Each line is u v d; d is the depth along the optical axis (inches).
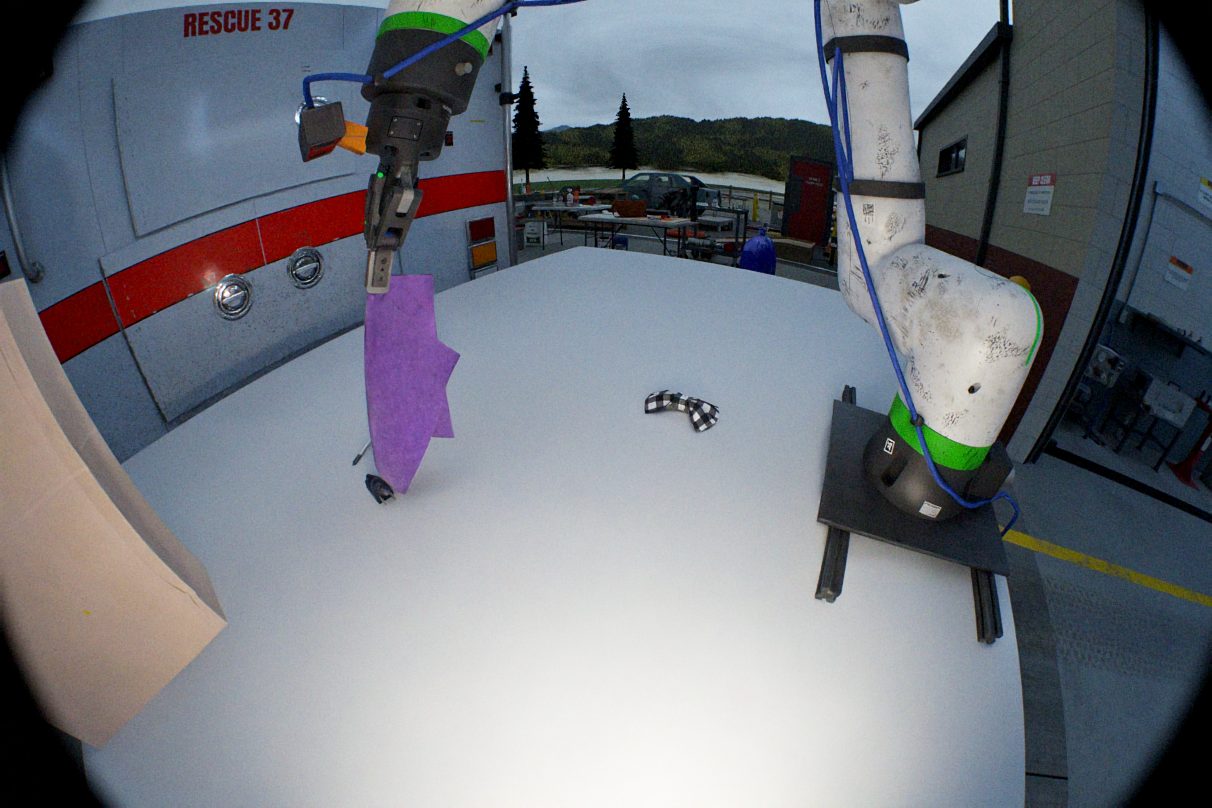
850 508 13.09
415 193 9.25
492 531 13.86
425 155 9.99
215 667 6.19
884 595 10.44
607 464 17.36
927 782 4.50
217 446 16.40
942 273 10.59
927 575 10.69
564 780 6.33
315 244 39.57
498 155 61.77
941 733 5.58
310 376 24.59
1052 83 33.07
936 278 10.75
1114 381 51.19
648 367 25.22
